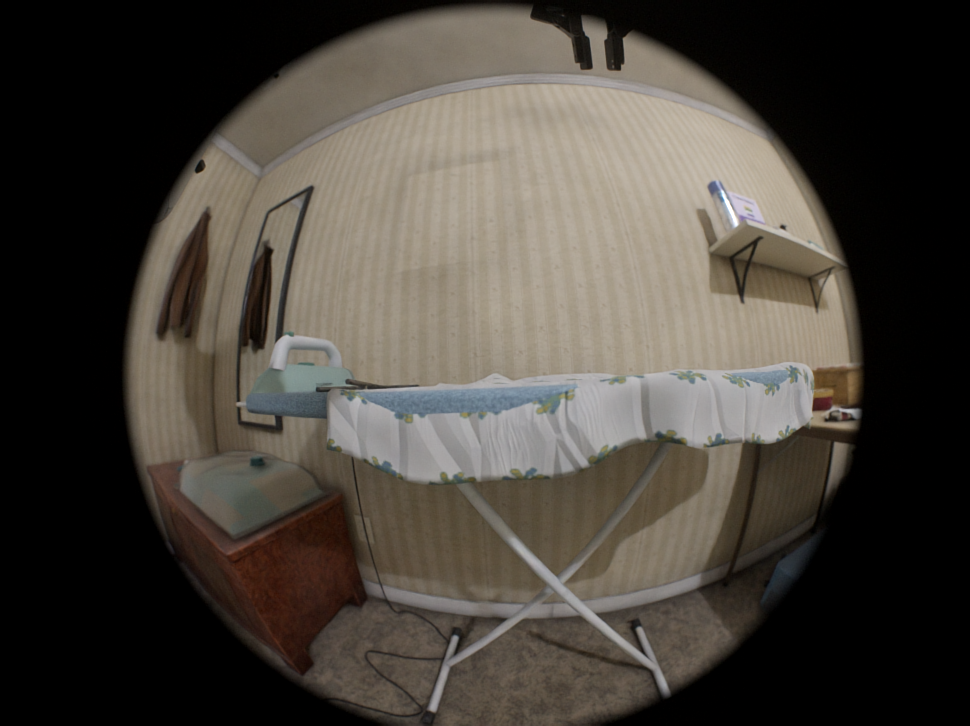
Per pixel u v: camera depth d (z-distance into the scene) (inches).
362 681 11.77
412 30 16.09
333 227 32.48
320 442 30.41
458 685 13.65
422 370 28.92
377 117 34.21
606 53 4.14
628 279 26.49
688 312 25.27
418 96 32.34
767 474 21.83
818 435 11.08
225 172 27.46
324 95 25.36
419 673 14.83
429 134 31.62
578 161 28.03
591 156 27.83
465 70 27.59
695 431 6.79
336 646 15.91
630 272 26.49
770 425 6.79
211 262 32.38
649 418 7.57
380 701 9.65
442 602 26.49
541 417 7.88
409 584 27.70
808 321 21.40
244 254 36.57
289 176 36.59
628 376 7.85
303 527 20.34
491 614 25.55
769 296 23.17
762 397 6.84
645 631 17.80
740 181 24.04
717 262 24.80
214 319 35.84
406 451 8.47
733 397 6.85
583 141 28.12
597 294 26.89
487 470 8.16
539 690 12.62
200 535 10.65
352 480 29.46
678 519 23.84
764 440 6.60
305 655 11.65
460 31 17.88
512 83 30.34
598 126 27.96
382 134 33.24
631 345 26.11
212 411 35.08
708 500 23.36
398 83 28.38
